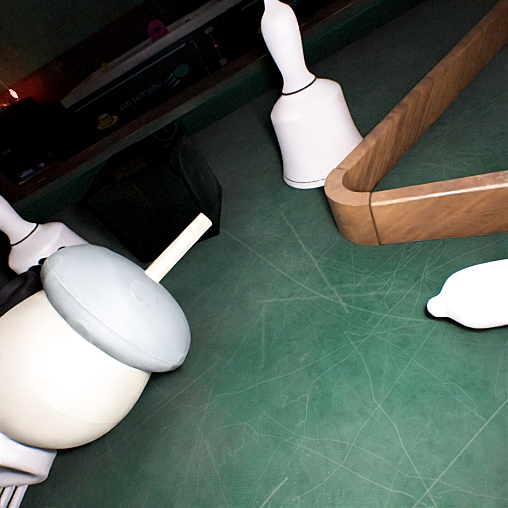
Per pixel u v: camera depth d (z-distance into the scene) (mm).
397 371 137
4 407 130
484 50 260
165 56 2012
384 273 174
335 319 167
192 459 150
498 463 105
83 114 2098
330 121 229
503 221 154
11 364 132
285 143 248
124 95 2087
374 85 337
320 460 127
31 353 134
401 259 175
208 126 485
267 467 134
